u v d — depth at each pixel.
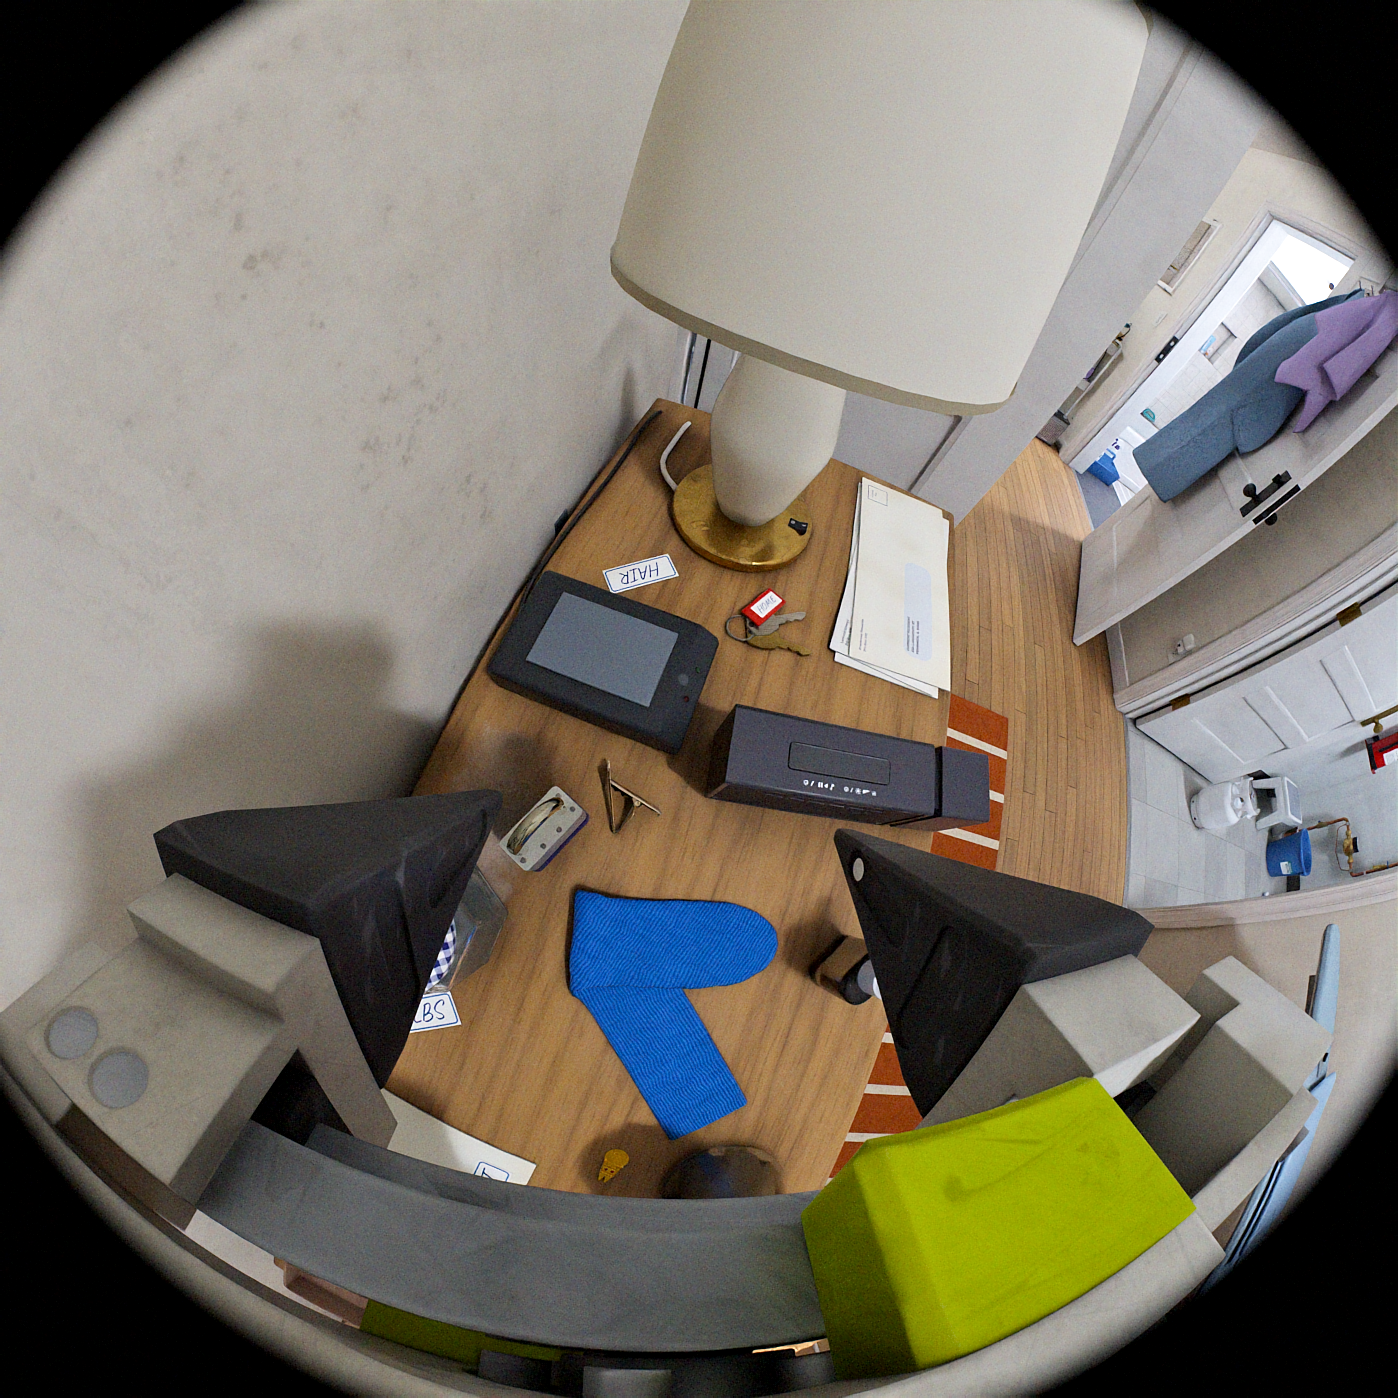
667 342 0.507
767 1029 0.258
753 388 0.270
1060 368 0.399
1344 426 0.364
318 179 0.071
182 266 0.051
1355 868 0.812
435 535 0.258
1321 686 0.734
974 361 0.155
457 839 0.067
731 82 0.083
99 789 0.078
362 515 0.189
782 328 0.155
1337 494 0.516
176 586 0.101
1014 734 1.328
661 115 0.112
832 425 0.289
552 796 0.264
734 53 0.073
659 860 0.297
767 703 0.356
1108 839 1.226
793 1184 0.206
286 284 0.089
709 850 0.305
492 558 0.344
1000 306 0.131
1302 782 1.306
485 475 0.284
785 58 0.069
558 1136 0.206
